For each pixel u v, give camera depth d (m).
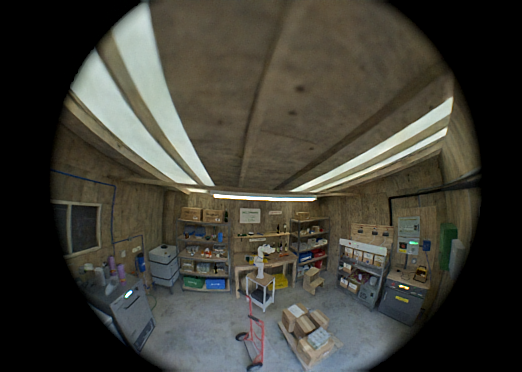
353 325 0.489
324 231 2.470
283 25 0.112
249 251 2.229
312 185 1.865
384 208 1.287
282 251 2.266
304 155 0.863
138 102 0.238
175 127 0.513
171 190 2.139
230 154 0.838
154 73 0.195
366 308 0.668
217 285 1.492
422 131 0.309
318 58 0.218
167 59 0.163
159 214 1.688
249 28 0.141
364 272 1.222
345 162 0.951
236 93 0.368
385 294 0.552
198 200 2.166
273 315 1.010
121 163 0.728
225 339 0.504
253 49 0.206
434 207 0.457
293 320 0.703
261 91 0.310
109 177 0.548
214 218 1.857
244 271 2.062
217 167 1.059
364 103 0.340
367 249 1.135
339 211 2.345
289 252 2.191
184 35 0.115
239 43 0.183
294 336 0.587
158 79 0.226
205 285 1.493
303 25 0.124
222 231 2.172
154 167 0.986
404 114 0.291
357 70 0.214
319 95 0.363
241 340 0.520
